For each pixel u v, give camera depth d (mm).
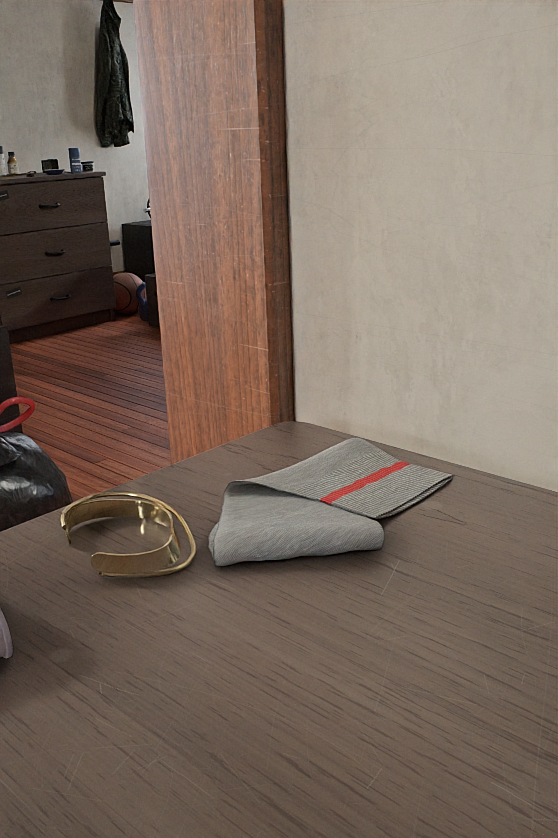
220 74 494
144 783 234
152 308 4342
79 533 383
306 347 532
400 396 490
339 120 466
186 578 341
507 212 411
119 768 239
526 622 302
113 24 4500
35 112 4399
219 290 547
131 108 4660
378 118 448
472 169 418
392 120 442
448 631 299
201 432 602
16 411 1798
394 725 253
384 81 439
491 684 270
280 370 537
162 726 256
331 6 449
